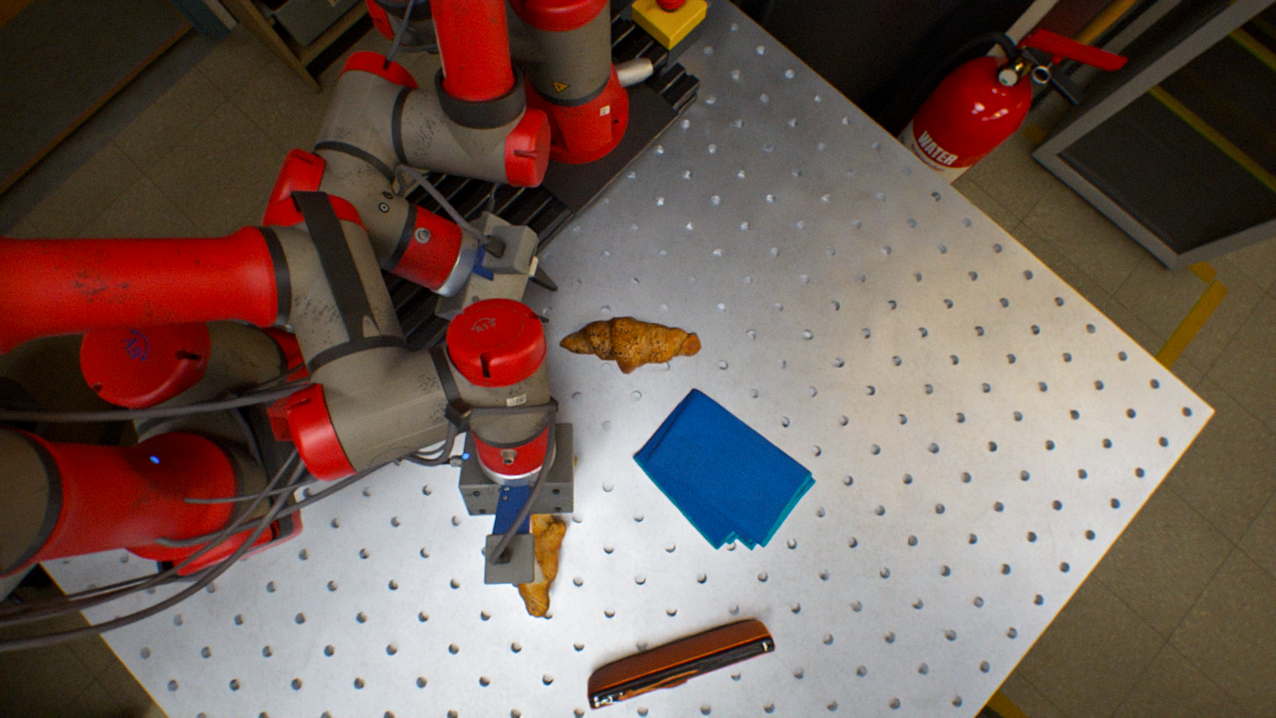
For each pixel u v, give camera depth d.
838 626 0.622
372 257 0.372
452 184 0.656
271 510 0.378
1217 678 1.287
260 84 1.509
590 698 0.553
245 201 1.458
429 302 0.635
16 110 1.348
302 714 0.607
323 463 0.325
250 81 1.510
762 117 0.713
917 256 0.686
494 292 0.499
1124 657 1.294
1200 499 1.348
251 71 1.515
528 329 0.350
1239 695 1.281
